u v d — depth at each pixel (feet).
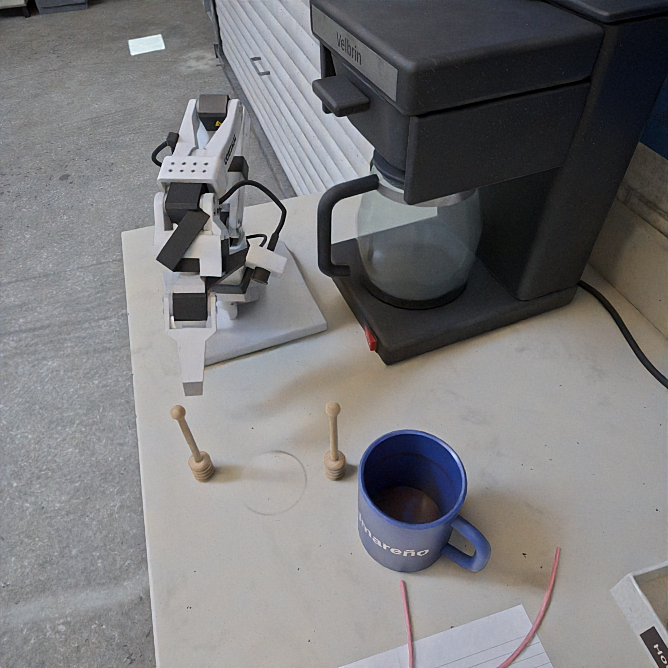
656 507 1.538
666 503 1.546
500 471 1.629
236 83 10.654
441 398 1.823
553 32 1.252
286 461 1.670
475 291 2.029
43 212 7.969
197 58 12.191
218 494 1.599
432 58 1.166
